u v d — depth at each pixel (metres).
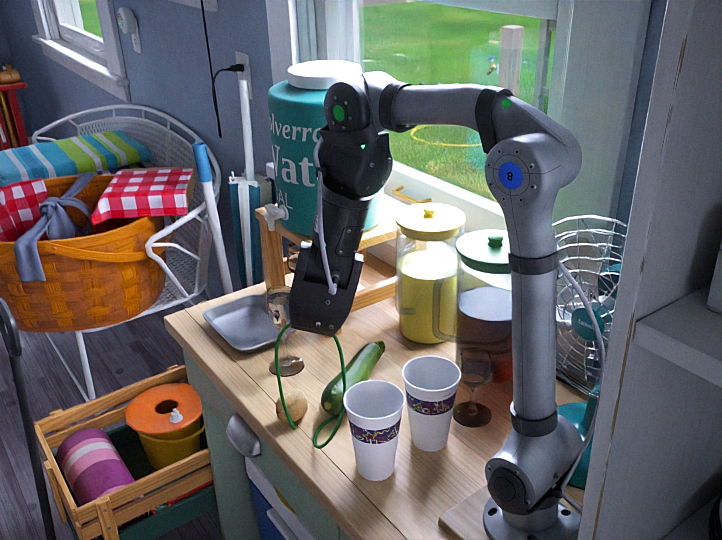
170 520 1.557
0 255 1.738
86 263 1.790
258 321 1.302
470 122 0.689
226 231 2.277
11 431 2.206
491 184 0.660
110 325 1.919
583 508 0.650
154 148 2.499
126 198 1.841
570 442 0.801
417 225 1.130
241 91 1.746
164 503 1.636
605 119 0.953
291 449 1.001
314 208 1.187
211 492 1.599
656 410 0.628
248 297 1.349
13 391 2.386
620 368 0.564
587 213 1.024
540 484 0.757
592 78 0.951
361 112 0.756
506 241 1.068
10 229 2.047
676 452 0.691
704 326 0.534
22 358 2.558
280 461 1.087
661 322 0.540
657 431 0.646
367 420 0.880
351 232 0.858
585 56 0.950
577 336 0.904
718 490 0.806
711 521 0.740
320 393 1.112
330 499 0.916
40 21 3.394
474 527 0.852
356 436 0.909
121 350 2.585
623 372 0.565
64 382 2.422
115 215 1.861
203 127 2.178
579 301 1.086
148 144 2.540
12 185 2.073
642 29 0.882
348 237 0.860
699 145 0.502
